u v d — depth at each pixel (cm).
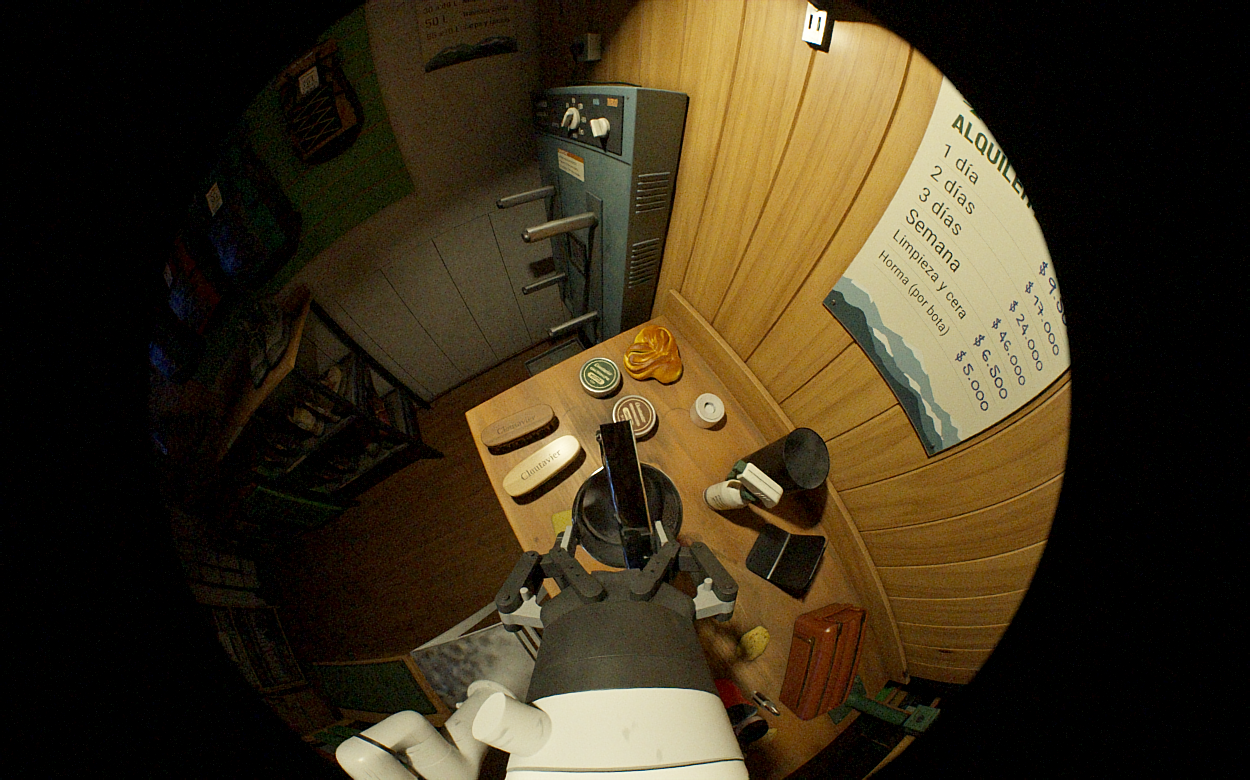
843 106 10.3
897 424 25.2
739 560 44.3
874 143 10.7
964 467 13.7
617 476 19.6
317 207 37.8
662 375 59.2
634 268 59.6
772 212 30.4
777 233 31.9
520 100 52.3
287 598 67.1
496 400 59.2
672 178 41.5
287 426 63.1
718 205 38.3
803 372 40.6
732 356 54.7
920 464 21.8
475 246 95.0
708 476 52.3
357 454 105.7
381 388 118.7
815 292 31.4
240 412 33.9
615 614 8.1
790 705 22.0
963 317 10.9
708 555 14.9
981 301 7.7
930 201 8.8
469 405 153.3
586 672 5.4
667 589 12.3
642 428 53.5
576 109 34.8
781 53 9.6
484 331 137.4
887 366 24.3
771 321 42.4
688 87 24.5
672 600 11.3
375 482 127.8
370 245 64.7
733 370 56.2
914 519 23.1
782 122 18.7
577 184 53.9
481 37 23.9
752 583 41.8
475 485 132.4
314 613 72.2
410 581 103.8
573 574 13.5
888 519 29.1
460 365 146.3
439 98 37.8
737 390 58.0
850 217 20.2
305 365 73.8
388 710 32.8
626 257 55.3
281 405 72.0
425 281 93.0
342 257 59.3
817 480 34.0
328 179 34.1
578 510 25.5
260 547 64.7
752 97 18.8
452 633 49.2
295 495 75.0
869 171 14.0
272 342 38.9
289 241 31.9
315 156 21.9
